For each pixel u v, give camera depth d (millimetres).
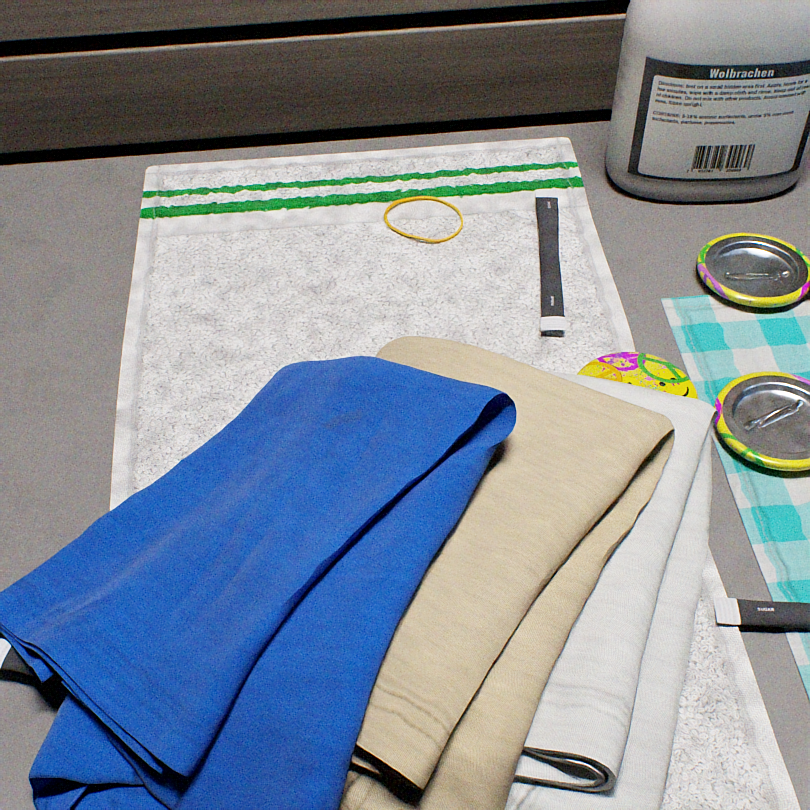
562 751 364
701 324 544
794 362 525
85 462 497
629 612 396
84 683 394
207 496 464
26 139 691
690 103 558
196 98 680
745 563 453
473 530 407
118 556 451
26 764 404
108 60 655
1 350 546
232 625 390
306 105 690
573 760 364
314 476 434
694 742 398
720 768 391
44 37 641
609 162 612
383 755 357
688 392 502
